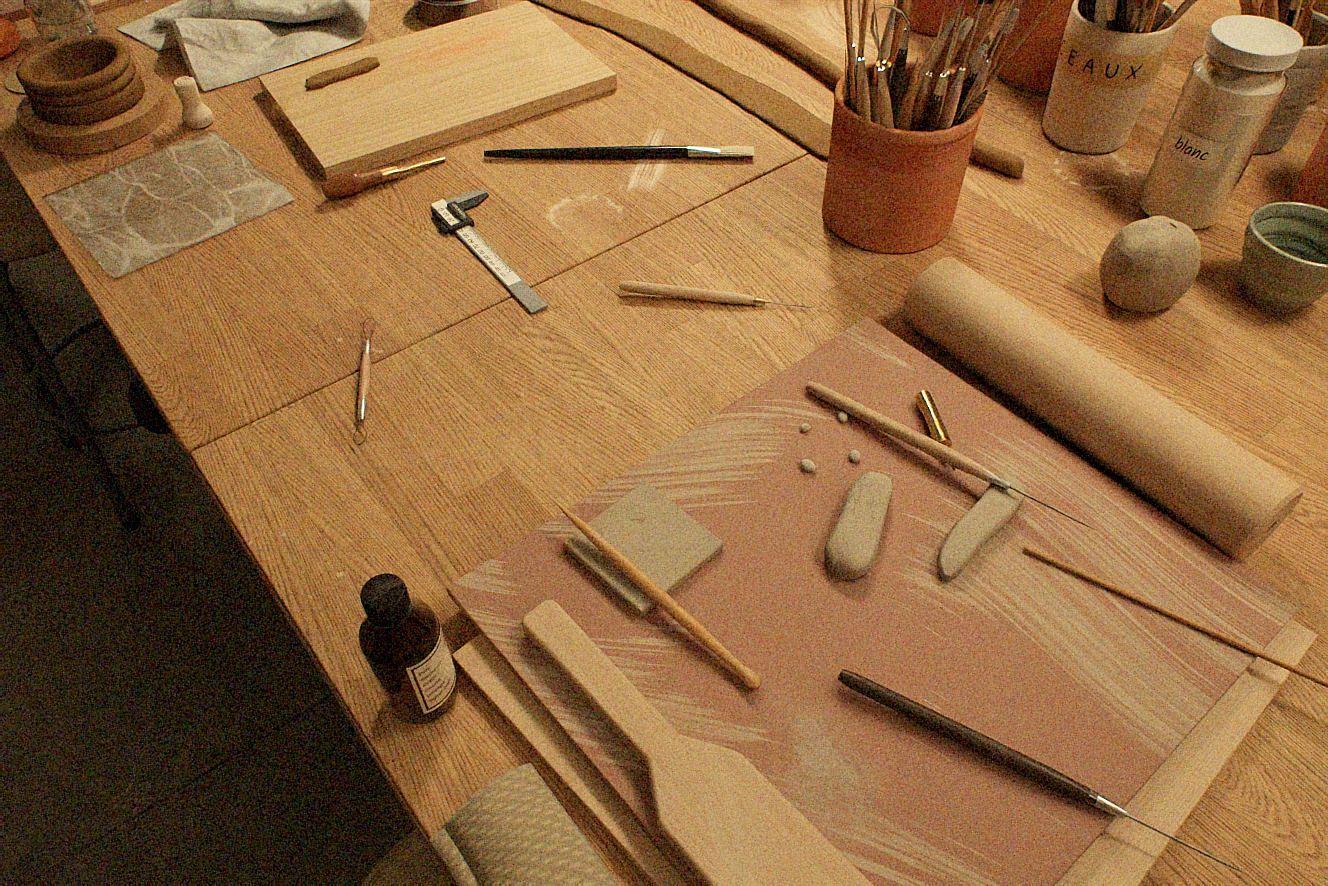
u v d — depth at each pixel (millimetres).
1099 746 557
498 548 678
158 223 915
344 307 847
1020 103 1054
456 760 577
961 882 509
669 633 609
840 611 617
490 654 612
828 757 554
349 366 799
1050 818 530
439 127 1004
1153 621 609
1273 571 657
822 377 755
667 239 905
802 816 519
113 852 1333
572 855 527
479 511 699
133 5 1238
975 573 635
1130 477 677
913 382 750
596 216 930
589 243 902
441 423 756
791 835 512
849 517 647
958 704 575
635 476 692
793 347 807
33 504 1734
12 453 1815
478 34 1136
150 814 1367
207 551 1662
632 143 1012
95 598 1603
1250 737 580
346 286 866
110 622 1573
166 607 1590
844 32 1165
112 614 1582
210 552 1661
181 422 760
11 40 1145
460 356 805
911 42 1146
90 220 934
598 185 963
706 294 838
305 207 946
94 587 1617
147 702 1479
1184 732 561
